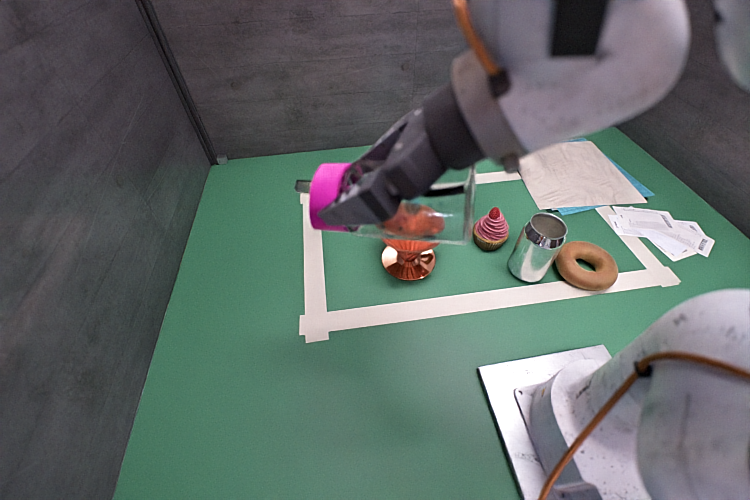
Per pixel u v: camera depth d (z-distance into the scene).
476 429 0.417
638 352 0.266
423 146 0.216
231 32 0.622
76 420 0.339
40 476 0.291
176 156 0.637
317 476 0.385
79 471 0.332
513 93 0.172
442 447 0.404
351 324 0.517
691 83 0.697
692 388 0.181
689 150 0.723
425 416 0.428
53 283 0.335
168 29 0.601
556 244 0.488
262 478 0.384
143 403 0.440
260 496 0.372
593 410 0.316
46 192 0.339
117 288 0.430
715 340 0.194
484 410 0.432
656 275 0.573
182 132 0.674
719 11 0.127
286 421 0.425
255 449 0.404
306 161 0.813
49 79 0.357
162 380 0.461
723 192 0.665
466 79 0.186
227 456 0.399
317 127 0.798
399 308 0.536
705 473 0.145
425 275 0.575
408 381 0.458
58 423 0.318
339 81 0.725
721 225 0.654
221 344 0.497
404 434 0.414
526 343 0.493
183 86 0.662
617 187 0.730
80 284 0.370
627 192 0.718
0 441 0.262
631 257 0.601
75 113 0.391
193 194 0.692
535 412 0.396
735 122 0.626
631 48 0.139
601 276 0.533
